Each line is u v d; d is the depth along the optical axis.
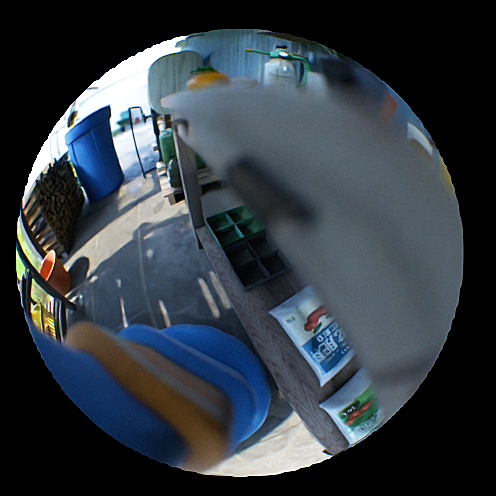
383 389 0.064
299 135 0.054
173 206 1.221
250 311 0.616
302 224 0.122
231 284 0.680
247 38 0.321
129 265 0.907
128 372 0.119
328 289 0.118
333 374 0.429
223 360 0.497
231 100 0.079
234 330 0.729
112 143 1.130
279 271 0.661
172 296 0.813
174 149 1.104
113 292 0.796
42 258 0.623
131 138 2.925
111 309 0.735
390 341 0.066
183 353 0.276
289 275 0.708
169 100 0.247
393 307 0.064
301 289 0.669
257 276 0.700
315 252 0.120
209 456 0.065
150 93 0.819
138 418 0.070
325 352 0.453
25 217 0.323
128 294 0.799
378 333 0.077
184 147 0.518
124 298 0.783
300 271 0.150
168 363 0.233
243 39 0.349
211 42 0.522
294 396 0.421
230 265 0.703
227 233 0.833
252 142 0.134
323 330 0.504
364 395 0.313
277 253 0.760
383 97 0.057
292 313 0.549
